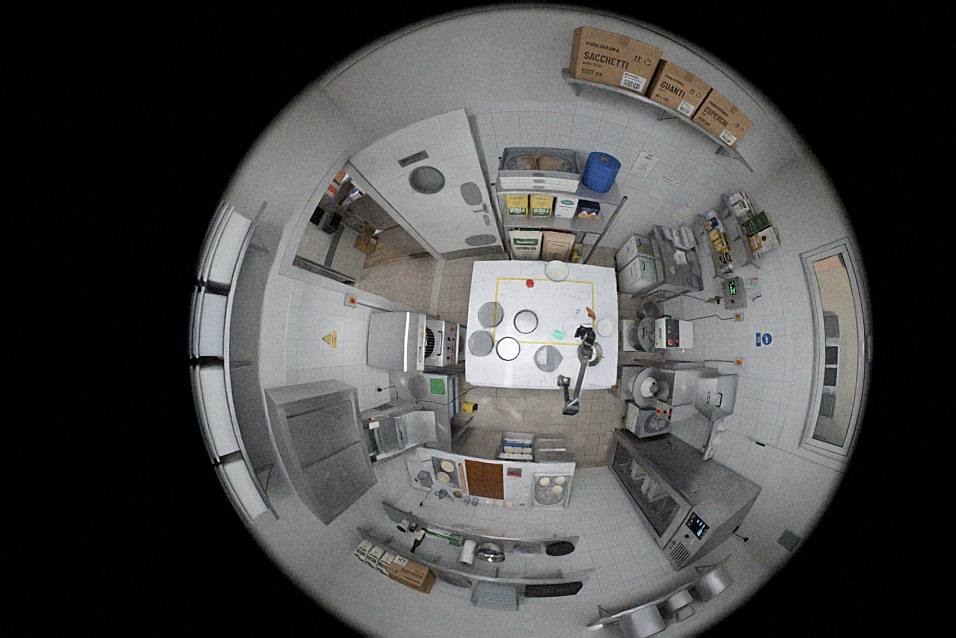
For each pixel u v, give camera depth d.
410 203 1.125
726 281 1.037
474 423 2.343
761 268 0.638
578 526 1.128
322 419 0.470
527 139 0.795
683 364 1.452
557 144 0.829
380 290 2.433
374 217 1.265
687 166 0.650
